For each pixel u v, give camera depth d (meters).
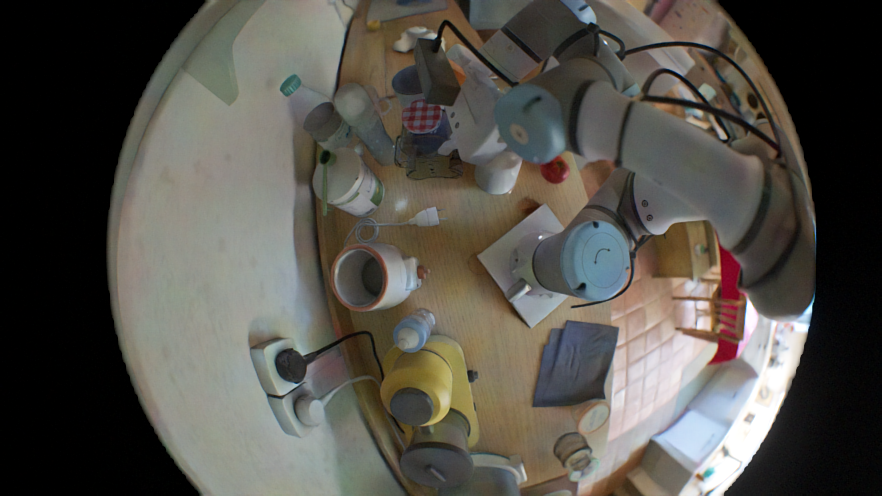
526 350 0.410
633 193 0.199
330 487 0.158
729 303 0.658
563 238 0.233
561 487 0.364
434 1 0.530
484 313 0.417
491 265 0.407
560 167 0.384
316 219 0.400
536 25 0.129
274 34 0.166
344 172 0.315
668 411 1.182
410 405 0.240
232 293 0.162
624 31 0.340
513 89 0.128
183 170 0.082
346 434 0.278
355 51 0.506
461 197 0.435
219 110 0.118
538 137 0.131
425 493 0.368
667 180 0.084
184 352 0.065
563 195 0.436
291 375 0.178
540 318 0.399
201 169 0.113
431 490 0.370
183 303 0.082
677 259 1.020
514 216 0.432
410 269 0.365
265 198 0.247
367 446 0.316
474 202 0.434
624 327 1.282
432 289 0.421
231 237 0.173
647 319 1.284
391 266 0.313
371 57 0.500
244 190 0.199
